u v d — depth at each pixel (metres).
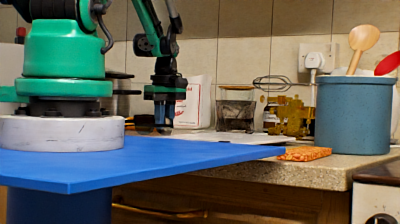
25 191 0.661
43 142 0.641
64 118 0.654
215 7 1.542
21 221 0.665
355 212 0.737
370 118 0.905
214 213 0.881
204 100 1.435
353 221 0.739
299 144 1.078
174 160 0.595
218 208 0.880
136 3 0.911
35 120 0.641
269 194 0.831
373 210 0.726
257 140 0.962
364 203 0.731
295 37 1.425
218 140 0.942
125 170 0.512
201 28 1.565
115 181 0.484
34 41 0.669
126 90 1.421
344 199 0.774
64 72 0.663
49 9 0.673
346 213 0.773
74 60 0.667
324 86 0.935
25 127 0.644
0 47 1.621
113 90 1.422
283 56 1.442
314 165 0.764
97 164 0.548
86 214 0.671
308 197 0.801
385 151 0.923
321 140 0.939
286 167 0.781
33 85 0.658
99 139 0.662
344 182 0.742
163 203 0.931
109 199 0.705
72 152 0.647
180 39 1.602
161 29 0.997
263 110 1.473
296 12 1.423
